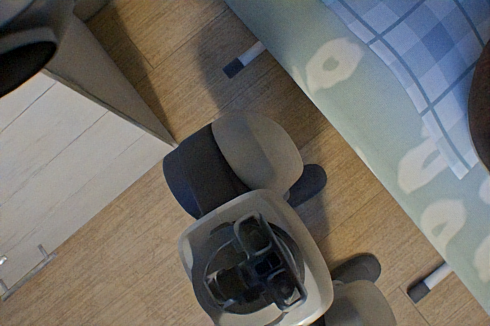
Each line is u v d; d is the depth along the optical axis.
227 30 1.322
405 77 0.369
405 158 0.363
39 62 0.207
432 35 0.370
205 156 0.555
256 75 1.297
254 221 0.484
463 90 0.362
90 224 1.311
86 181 1.029
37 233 1.076
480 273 0.346
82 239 1.310
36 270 1.132
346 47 0.378
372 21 0.377
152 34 1.349
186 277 1.262
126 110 0.990
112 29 1.367
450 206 0.355
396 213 1.211
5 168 0.765
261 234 0.443
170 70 1.330
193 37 1.332
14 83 0.213
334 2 0.382
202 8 1.338
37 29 0.177
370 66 0.374
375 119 0.369
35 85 0.648
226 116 0.586
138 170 1.185
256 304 0.428
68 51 0.885
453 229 0.353
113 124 0.901
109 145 0.963
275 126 0.646
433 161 0.360
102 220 1.308
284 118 1.274
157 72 1.334
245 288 0.402
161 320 1.257
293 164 0.635
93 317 1.282
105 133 0.909
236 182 0.549
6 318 1.315
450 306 1.167
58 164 0.881
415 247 1.195
